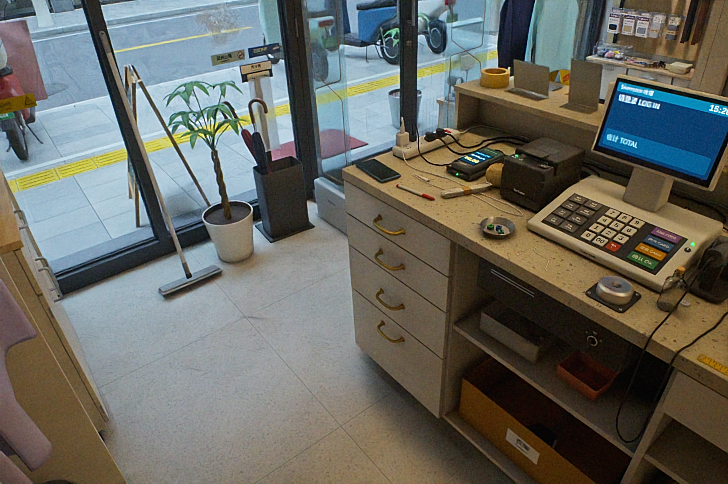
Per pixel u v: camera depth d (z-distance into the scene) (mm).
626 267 1085
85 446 1441
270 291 2542
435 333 1555
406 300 1621
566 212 1250
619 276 1101
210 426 1866
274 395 1981
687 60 4192
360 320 1957
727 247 969
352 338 2234
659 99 1111
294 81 2909
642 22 4235
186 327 2338
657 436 1099
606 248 1134
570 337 1110
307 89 2986
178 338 2277
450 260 1364
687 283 1045
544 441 1553
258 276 2653
